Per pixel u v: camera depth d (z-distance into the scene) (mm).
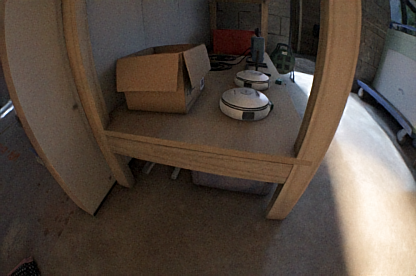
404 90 605
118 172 513
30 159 675
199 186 568
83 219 441
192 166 384
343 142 707
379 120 913
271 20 1322
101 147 454
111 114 466
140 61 362
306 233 389
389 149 611
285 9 1190
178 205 510
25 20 121
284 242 382
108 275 306
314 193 498
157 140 364
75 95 351
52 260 283
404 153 548
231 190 546
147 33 596
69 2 186
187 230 441
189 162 378
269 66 880
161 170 631
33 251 274
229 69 789
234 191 545
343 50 153
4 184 475
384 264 169
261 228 430
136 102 454
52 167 311
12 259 183
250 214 471
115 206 498
